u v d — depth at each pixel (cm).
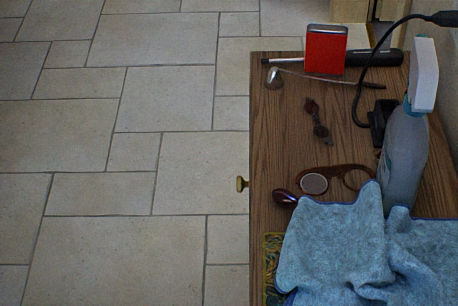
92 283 162.5
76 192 183.9
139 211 180.1
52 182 186.4
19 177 186.9
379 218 75.9
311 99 99.8
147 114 208.5
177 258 169.4
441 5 100.6
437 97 104.4
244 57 231.3
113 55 229.9
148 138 200.7
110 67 225.2
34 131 201.0
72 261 166.9
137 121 206.0
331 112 98.2
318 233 80.9
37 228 174.0
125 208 180.6
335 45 98.9
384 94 101.7
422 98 68.0
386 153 77.7
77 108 209.3
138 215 179.2
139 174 189.9
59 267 165.3
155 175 190.1
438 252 78.0
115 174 189.5
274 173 89.0
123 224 176.6
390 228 77.7
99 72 222.9
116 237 173.3
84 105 210.5
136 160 193.9
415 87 68.2
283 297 75.0
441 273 77.0
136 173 190.1
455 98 94.6
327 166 89.9
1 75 220.3
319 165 90.4
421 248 76.7
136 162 193.3
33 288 160.2
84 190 184.6
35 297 158.4
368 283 71.6
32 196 182.0
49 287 160.8
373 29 246.5
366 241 74.8
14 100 211.4
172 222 177.9
